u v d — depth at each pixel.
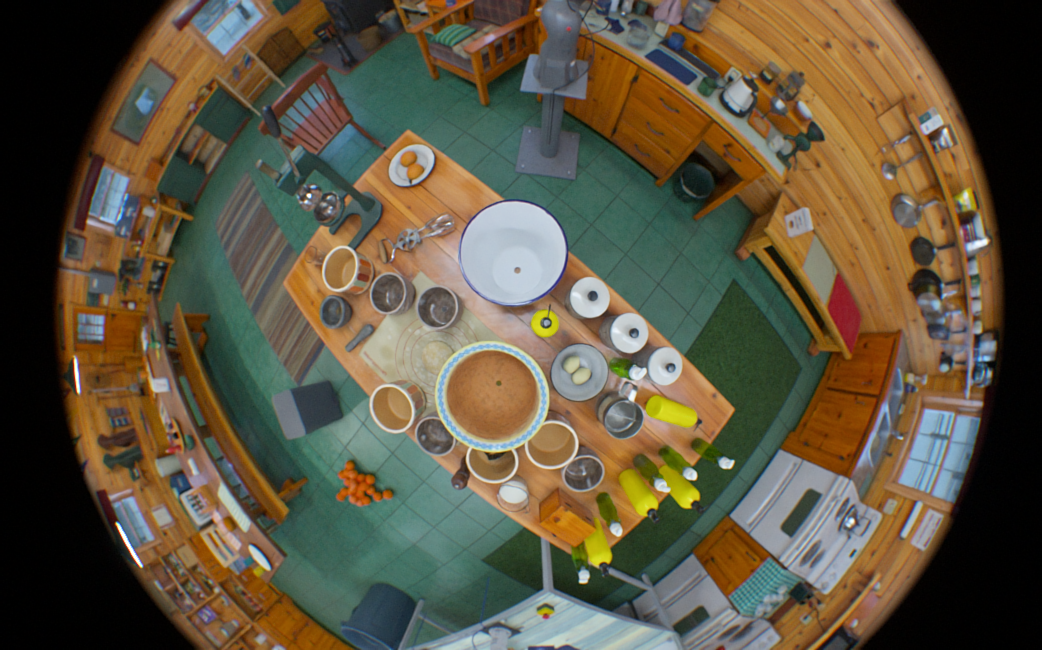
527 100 1.978
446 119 1.970
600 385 0.858
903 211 0.560
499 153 1.935
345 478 1.701
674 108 1.194
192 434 1.023
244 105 1.993
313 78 0.945
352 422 1.786
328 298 0.865
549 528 0.755
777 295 1.831
